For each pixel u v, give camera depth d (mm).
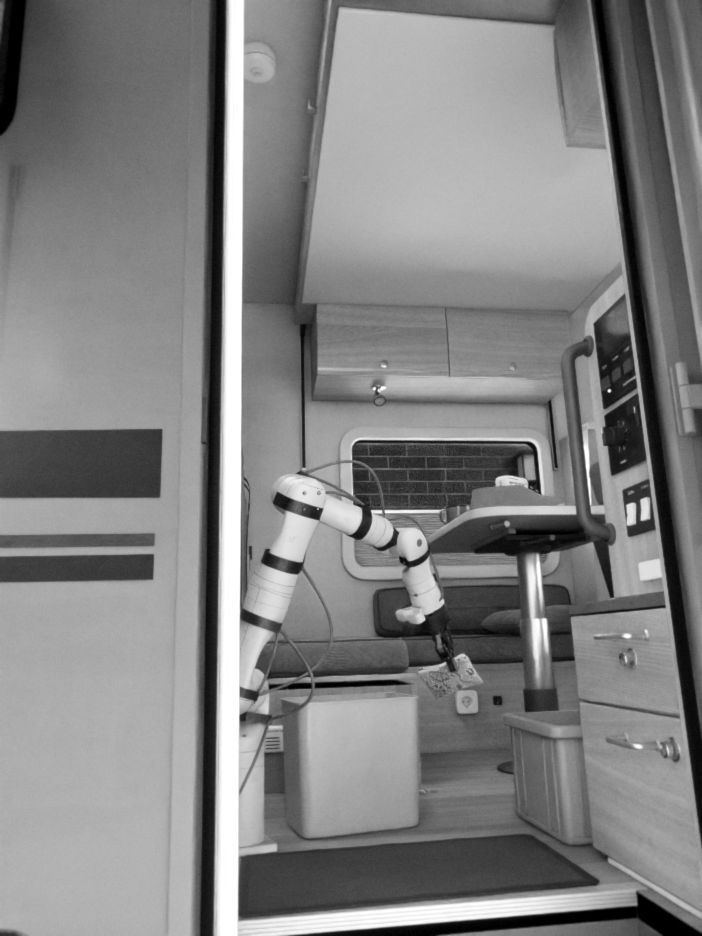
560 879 1186
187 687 837
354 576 3142
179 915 782
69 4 1039
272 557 1481
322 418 3319
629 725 1203
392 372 2980
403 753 1595
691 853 1031
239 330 1015
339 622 3110
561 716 1717
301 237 2672
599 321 1296
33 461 879
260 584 1481
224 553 933
